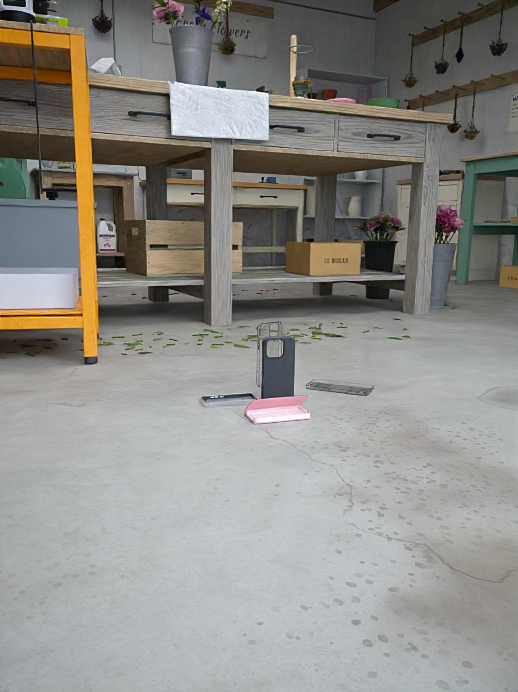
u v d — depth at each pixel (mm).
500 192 4956
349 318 2797
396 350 2071
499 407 1422
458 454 1119
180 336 2271
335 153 2613
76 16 5149
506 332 2474
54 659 580
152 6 5371
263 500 916
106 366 1770
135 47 5383
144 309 2989
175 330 2400
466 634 624
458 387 1596
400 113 2674
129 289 3913
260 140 2461
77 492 936
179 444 1146
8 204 2368
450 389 1574
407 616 650
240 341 2190
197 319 2695
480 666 580
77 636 612
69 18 5130
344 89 6299
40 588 690
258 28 5797
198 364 1814
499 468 1057
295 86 2890
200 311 2951
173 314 2836
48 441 1153
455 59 5355
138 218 5652
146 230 2649
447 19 5413
